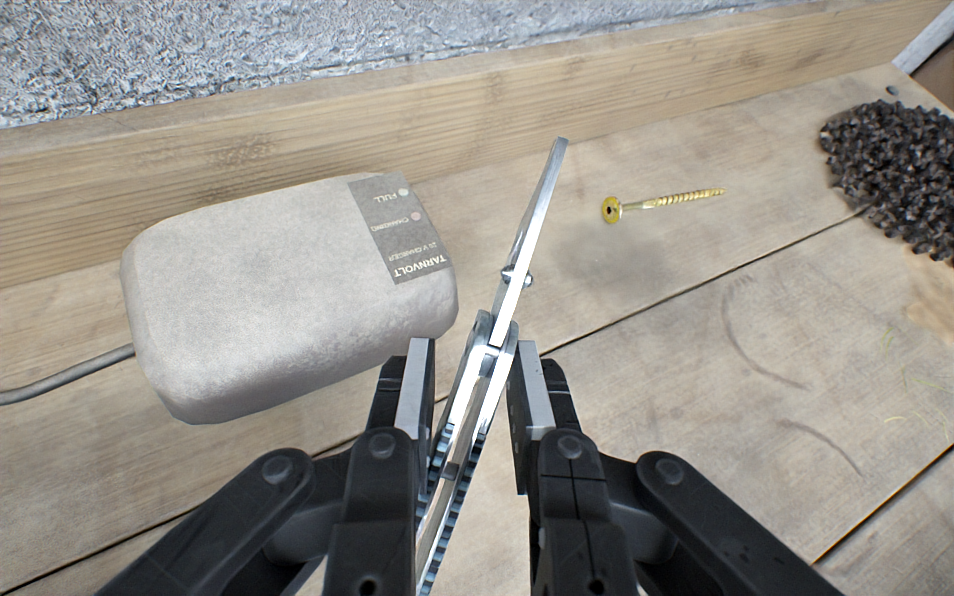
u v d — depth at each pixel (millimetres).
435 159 347
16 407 241
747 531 79
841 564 275
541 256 347
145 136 232
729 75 440
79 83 235
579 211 376
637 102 407
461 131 335
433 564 115
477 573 241
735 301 359
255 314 223
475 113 326
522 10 320
